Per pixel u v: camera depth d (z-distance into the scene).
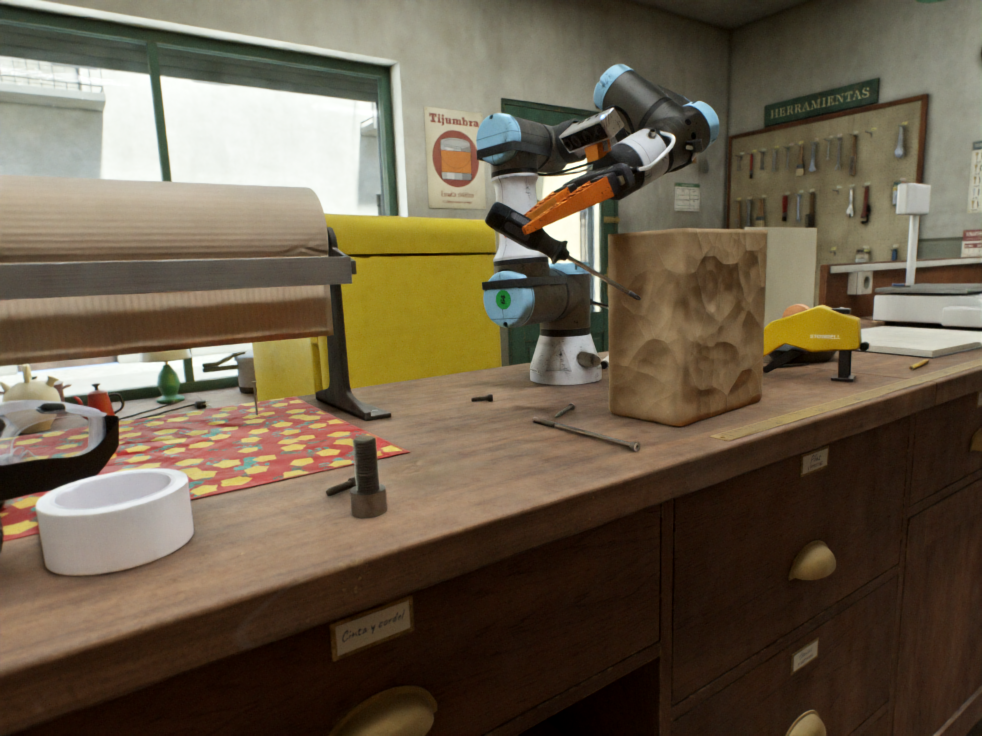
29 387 2.392
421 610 0.523
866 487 0.960
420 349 2.250
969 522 1.245
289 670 0.463
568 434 0.764
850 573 0.962
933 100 3.936
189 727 0.426
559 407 0.909
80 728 0.389
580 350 1.080
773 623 0.848
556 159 1.031
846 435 0.843
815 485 0.871
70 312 0.687
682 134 0.778
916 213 1.861
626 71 0.829
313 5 3.166
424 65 3.545
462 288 2.384
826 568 0.860
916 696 1.189
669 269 0.756
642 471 0.621
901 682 1.119
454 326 2.366
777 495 0.818
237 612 0.406
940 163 3.946
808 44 4.516
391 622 0.505
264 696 0.454
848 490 0.927
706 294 0.782
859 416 0.858
